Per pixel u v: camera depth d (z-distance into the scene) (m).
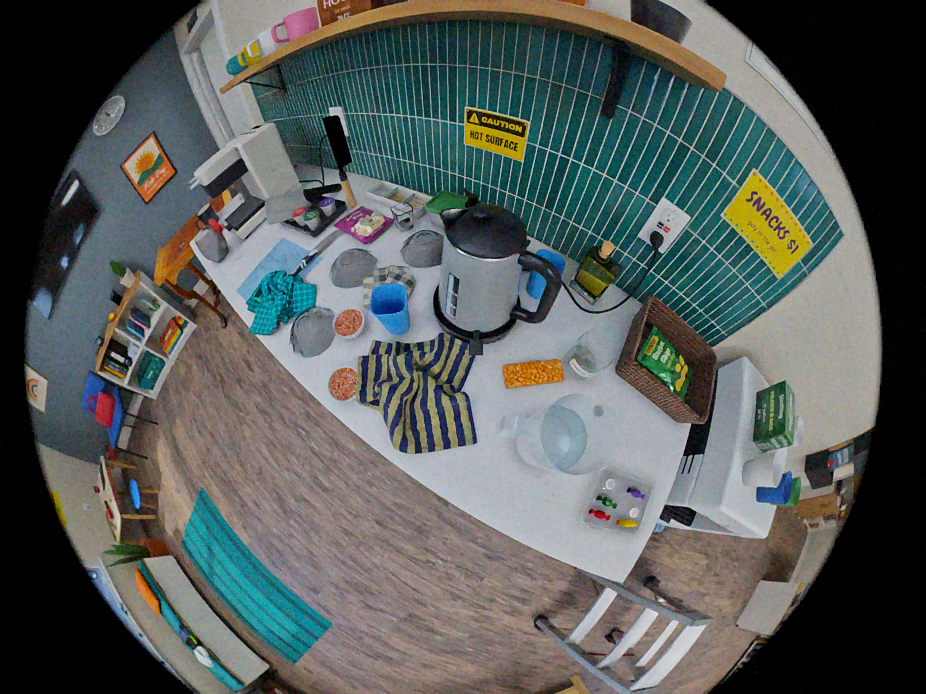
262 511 1.099
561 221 0.538
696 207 0.289
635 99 0.213
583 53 0.189
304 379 0.487
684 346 0.478
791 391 0.220
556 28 0.152
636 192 0.362
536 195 0.519
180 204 1.073
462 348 0.505
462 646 0.810
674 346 0.501
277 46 0.221
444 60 0.309
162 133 0.514
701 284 0.393
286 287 0.545
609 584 0.728
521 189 0.527
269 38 0.181
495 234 0.334
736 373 0.377
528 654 0.754
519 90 0.316
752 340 0.351
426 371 0.483
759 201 0.168
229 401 1.354
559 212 0.520
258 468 1.202
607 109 0.259
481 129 0.434
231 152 0.438
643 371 0.407
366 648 0.772
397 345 0.489
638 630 0.434
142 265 0.972
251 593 0.831
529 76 0.281
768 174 0.118
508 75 0.296
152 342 1.249
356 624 0.853
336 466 1.239
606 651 0.669
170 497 1.006
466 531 1.119
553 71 0.250
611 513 0.380
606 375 0.488
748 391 0.328
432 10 0.121
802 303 0.176
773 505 0.202
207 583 0.766
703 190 0.254
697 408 0.402
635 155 0.302
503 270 0.352
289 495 1.157
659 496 0.382
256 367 1.450
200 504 1.040
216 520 1.016
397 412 0.417
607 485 0.393
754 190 0.164
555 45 0.199
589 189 0.425
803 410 0.248
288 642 0.693
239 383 1.405
